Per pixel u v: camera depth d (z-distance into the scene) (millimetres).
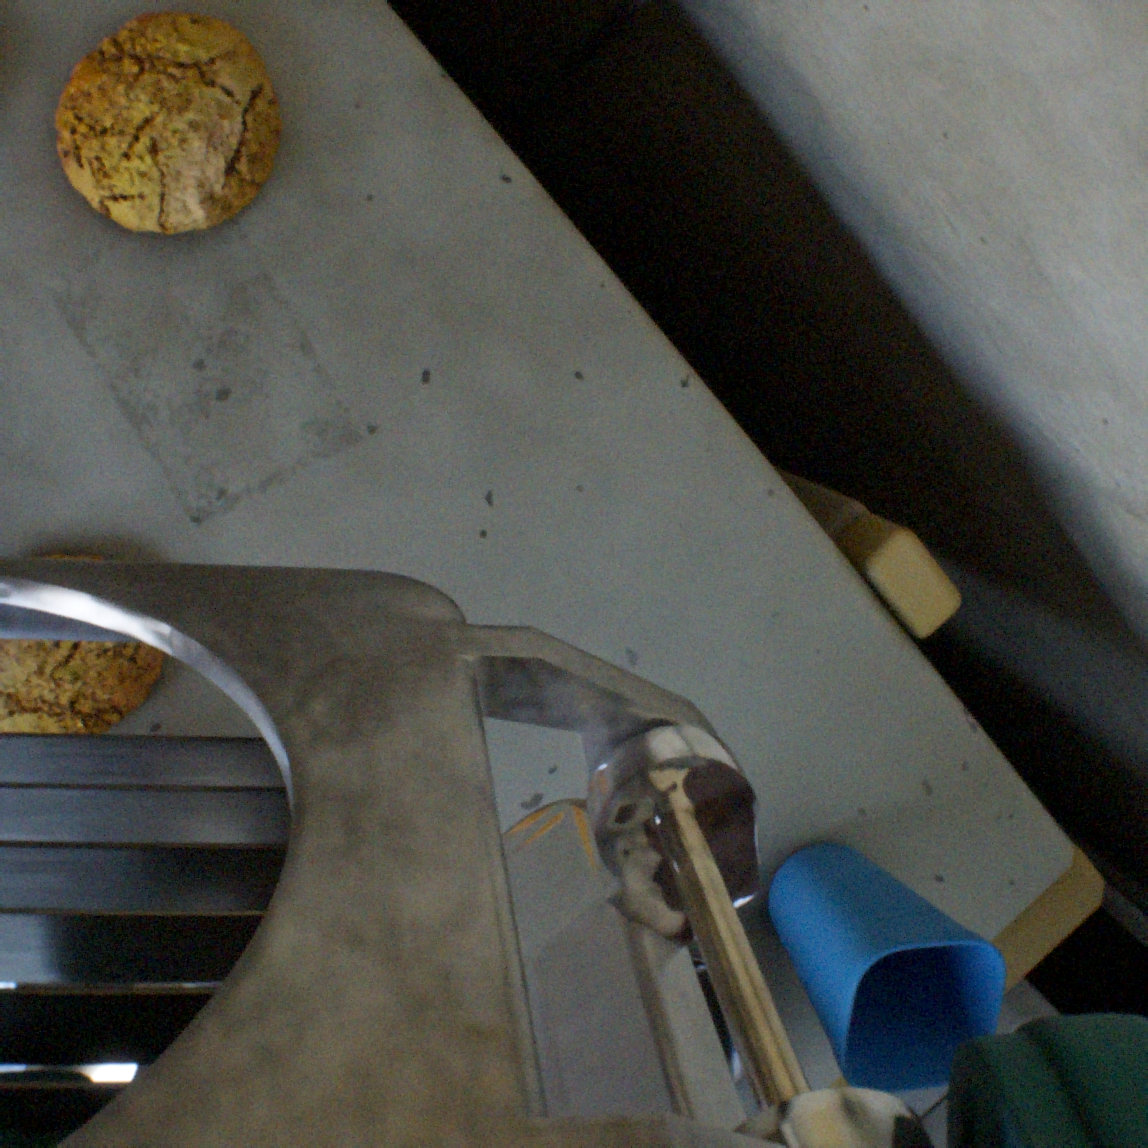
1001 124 367
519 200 411
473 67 874
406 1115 50
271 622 93
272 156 380
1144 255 356
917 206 460
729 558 462
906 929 418
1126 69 297
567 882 107
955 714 504
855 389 712
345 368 413
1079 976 1233
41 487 401
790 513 463
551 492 440
